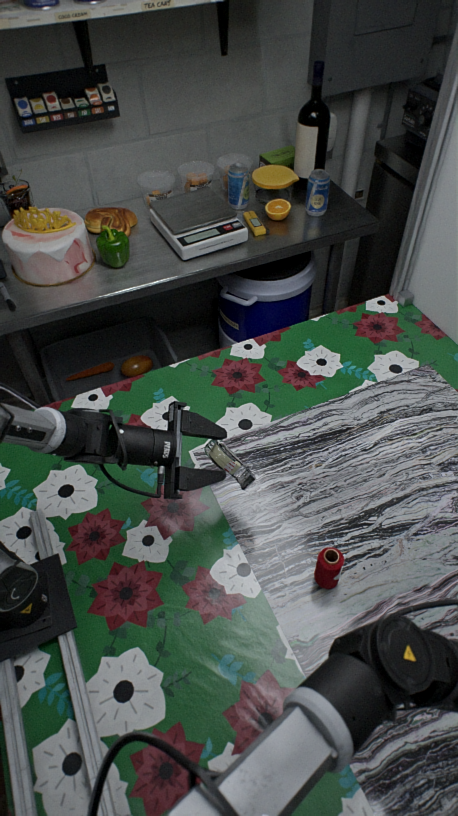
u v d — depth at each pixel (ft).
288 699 1.342
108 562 2.944
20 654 2.645
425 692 1.496
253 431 3.519
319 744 1.250
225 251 5.090
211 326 7.288
